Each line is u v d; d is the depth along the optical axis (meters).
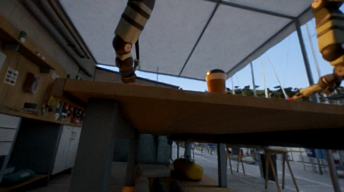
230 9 2.456
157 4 2.495
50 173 2.001
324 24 0.554
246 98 0.379
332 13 0.538
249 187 2.354
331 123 0.560
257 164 5.063
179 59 4.072
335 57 0.516
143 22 0.483
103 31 3.257
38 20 2.255
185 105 0.398
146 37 3.331
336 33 0.518
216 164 4.628
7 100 1.848
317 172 4.136
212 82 0.469
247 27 2.763
